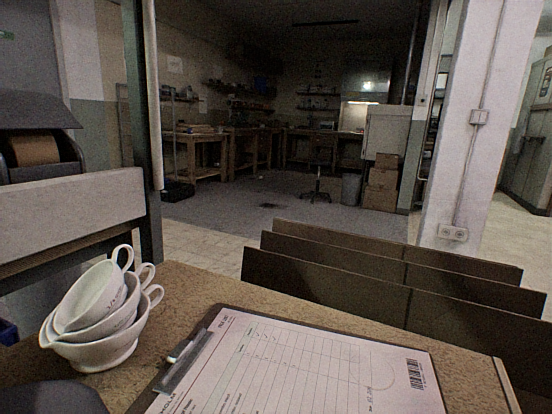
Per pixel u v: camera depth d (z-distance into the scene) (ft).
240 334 1.319
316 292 2.438
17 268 1.410
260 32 19.265
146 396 1.014
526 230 10.992
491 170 5.635
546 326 1.860
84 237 1.692
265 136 18.678
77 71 9.865
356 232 9.778
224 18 16.485
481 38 5.241
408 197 11.655
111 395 1.020
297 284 2.499
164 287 1.656
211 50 15.906
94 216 1.624
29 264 1.455
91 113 10.516
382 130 12.383
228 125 15.568
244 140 18.300
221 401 1.007
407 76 11.911
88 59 10.128
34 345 1.210
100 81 10.630
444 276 2.433
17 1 8.159
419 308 2.141
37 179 1.490
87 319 1.009
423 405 1.034
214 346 1.243
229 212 10.994
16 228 1.298
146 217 1.982
